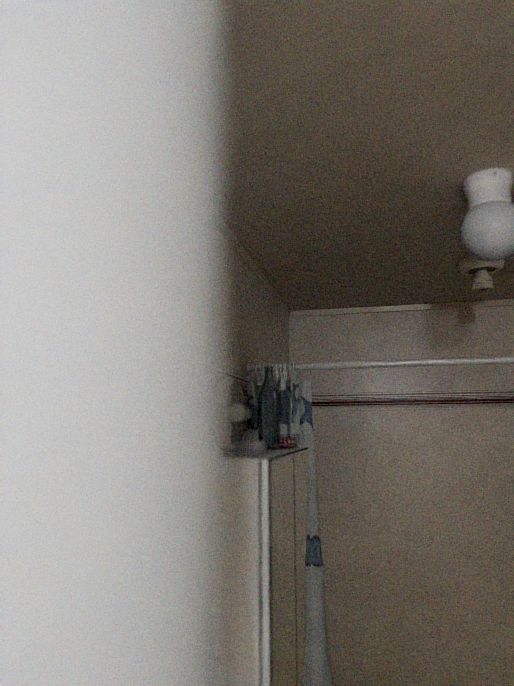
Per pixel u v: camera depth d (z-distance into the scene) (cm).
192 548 17.6
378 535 241.2
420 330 252.1
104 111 15.1
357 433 250.9
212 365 20.6
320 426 255.4
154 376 16.0
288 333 265.8
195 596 17.6
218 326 21.8
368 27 77.6
